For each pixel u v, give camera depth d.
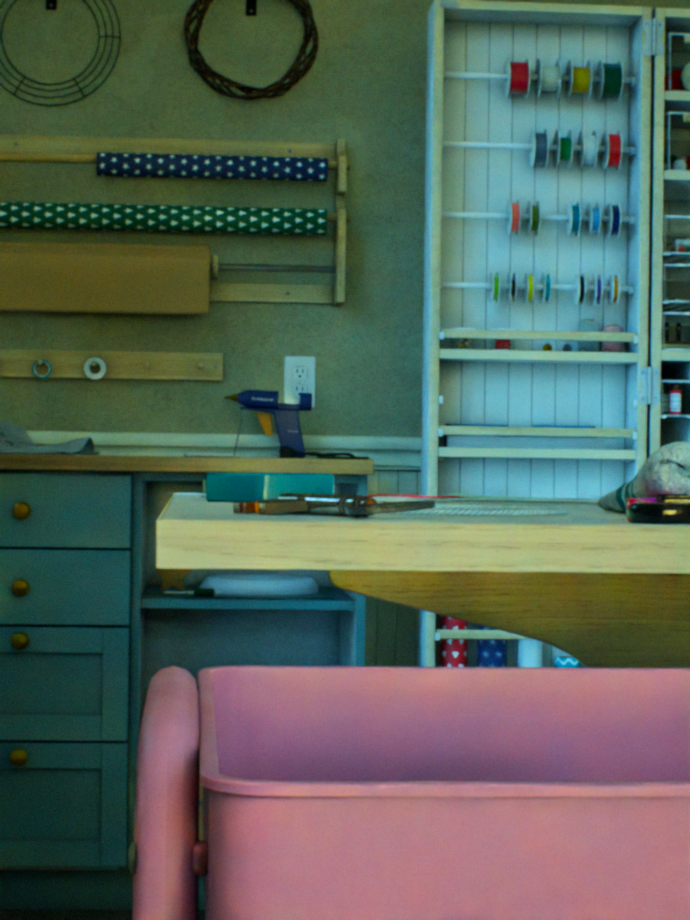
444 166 4.018
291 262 4.416
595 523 1.042
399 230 4.435
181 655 4.348
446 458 4.019
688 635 1.651
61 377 4.362
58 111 4.376
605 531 1.026
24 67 4.371
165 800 0.669
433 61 3.910
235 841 0.621
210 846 0.634
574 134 4.039
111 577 3.870
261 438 4.386
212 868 0.630
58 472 3.881
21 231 4.370
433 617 3.908
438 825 0.620
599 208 3.967
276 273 4.414
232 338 4.406
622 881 0.625
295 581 4.118
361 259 4.429
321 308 4.422
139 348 4.391
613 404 4.045
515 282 3.961
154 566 4.344
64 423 4.378
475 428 3.916
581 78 3.962
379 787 0.616
